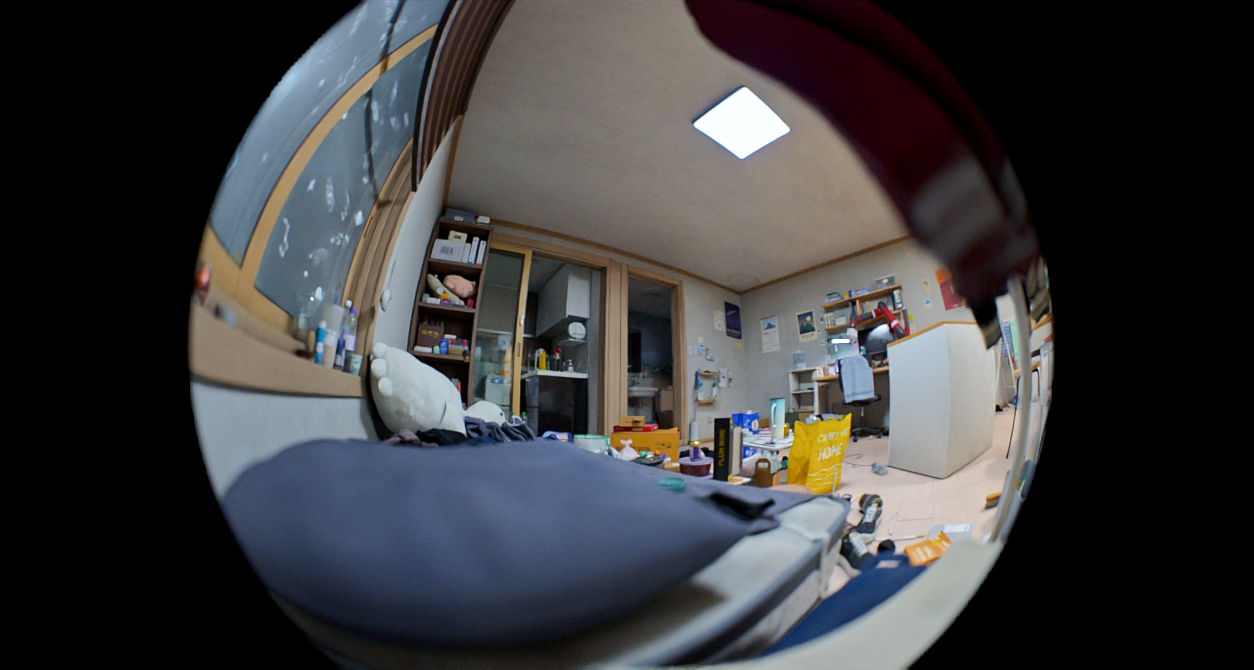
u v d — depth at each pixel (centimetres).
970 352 64.3
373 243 90.6
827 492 110.6
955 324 70.9
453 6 18.5
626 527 23.8
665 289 443.2
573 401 332.7
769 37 10.1
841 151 144.2
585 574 18.0
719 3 13.9
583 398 339.7
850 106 7.4
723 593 26.1
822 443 112.2
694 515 28.5
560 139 174.9
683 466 159.3
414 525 14.5
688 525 26.6
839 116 8.4
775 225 270.6
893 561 18.8
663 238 318.9
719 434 121.0
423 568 11.8
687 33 82.7
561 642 16.9
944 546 18.8
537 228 293.9
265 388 18.4
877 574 16.7
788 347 383.2
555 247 305.3
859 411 275.6
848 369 241.0
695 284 412.4
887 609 6.0
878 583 14.7
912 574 11.3
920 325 208.1
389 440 73.8
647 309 538.4
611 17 74.0
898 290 236.0
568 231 304.8
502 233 275.3
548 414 314.7
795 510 44.7
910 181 5.9
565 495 26.2
